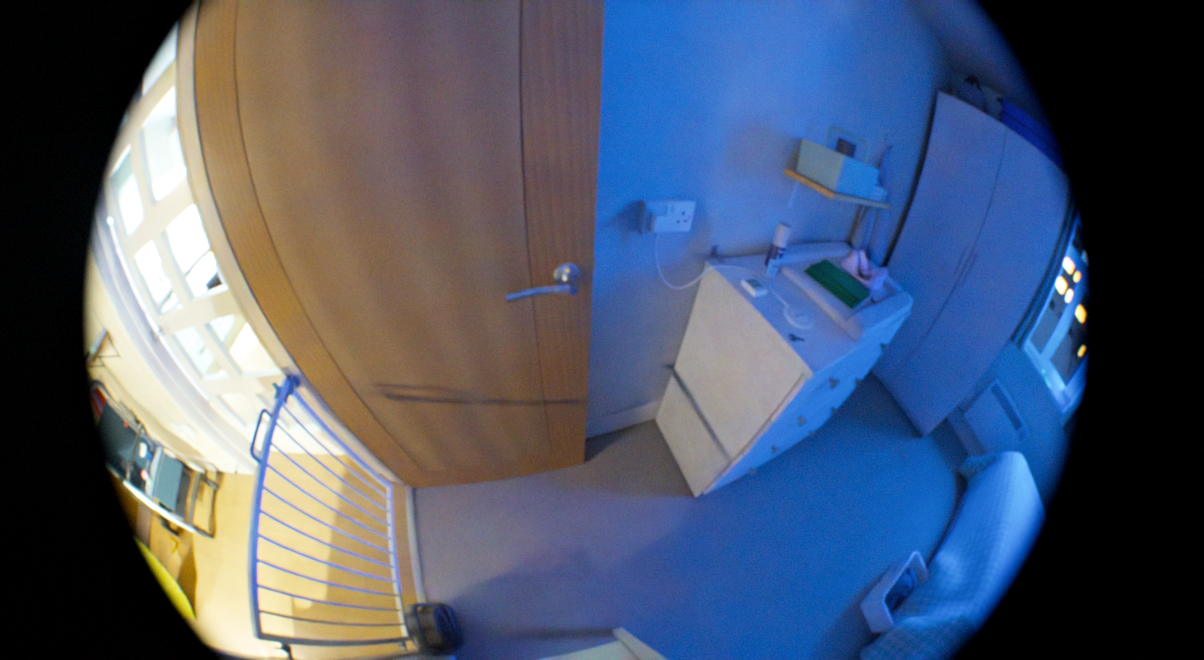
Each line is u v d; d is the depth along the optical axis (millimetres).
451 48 307
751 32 471
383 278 508
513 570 879
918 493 855
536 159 463
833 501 996
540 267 597
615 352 1048
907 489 904
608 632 700
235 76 151
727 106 603
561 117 427
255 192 302
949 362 937
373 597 663
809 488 1076
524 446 1019
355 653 425
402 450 872
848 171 585
